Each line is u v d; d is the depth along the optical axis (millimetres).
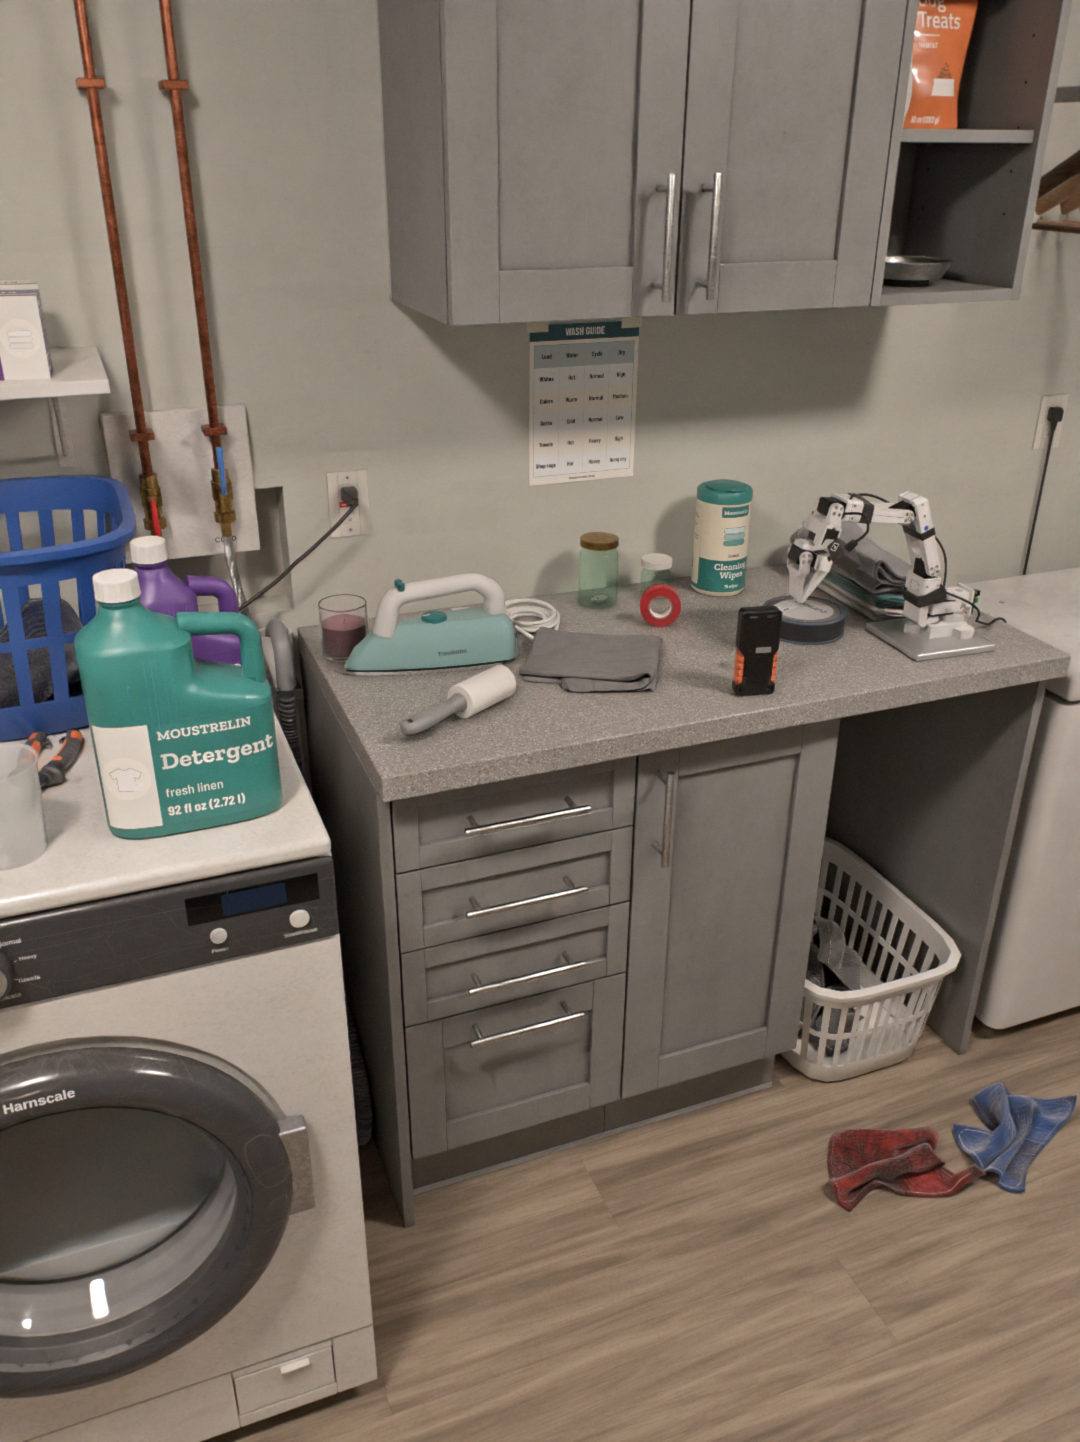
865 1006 2535
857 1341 1829
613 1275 1933
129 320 1729
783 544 2395
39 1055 1271
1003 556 2633
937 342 2329
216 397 1868
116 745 1236
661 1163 2147
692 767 1822
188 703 1241
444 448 2043
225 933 1294
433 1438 1688
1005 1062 2390
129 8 1613
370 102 1773
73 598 1916
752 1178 2117
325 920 1341
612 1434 1695
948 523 2534
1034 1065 2383
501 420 2060
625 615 2128
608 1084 2053
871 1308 1881
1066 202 2222
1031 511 2607
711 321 2130
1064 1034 2467
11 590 1397
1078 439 2570
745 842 1942
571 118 1578
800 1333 1841
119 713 1220
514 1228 2016
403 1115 1903
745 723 1773
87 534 1882
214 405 1822
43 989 1244
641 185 1644
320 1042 1417
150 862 1253
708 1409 1729
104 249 1723
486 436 2062
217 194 1748
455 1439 1687
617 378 2106
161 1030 1326
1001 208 1941
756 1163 2148
